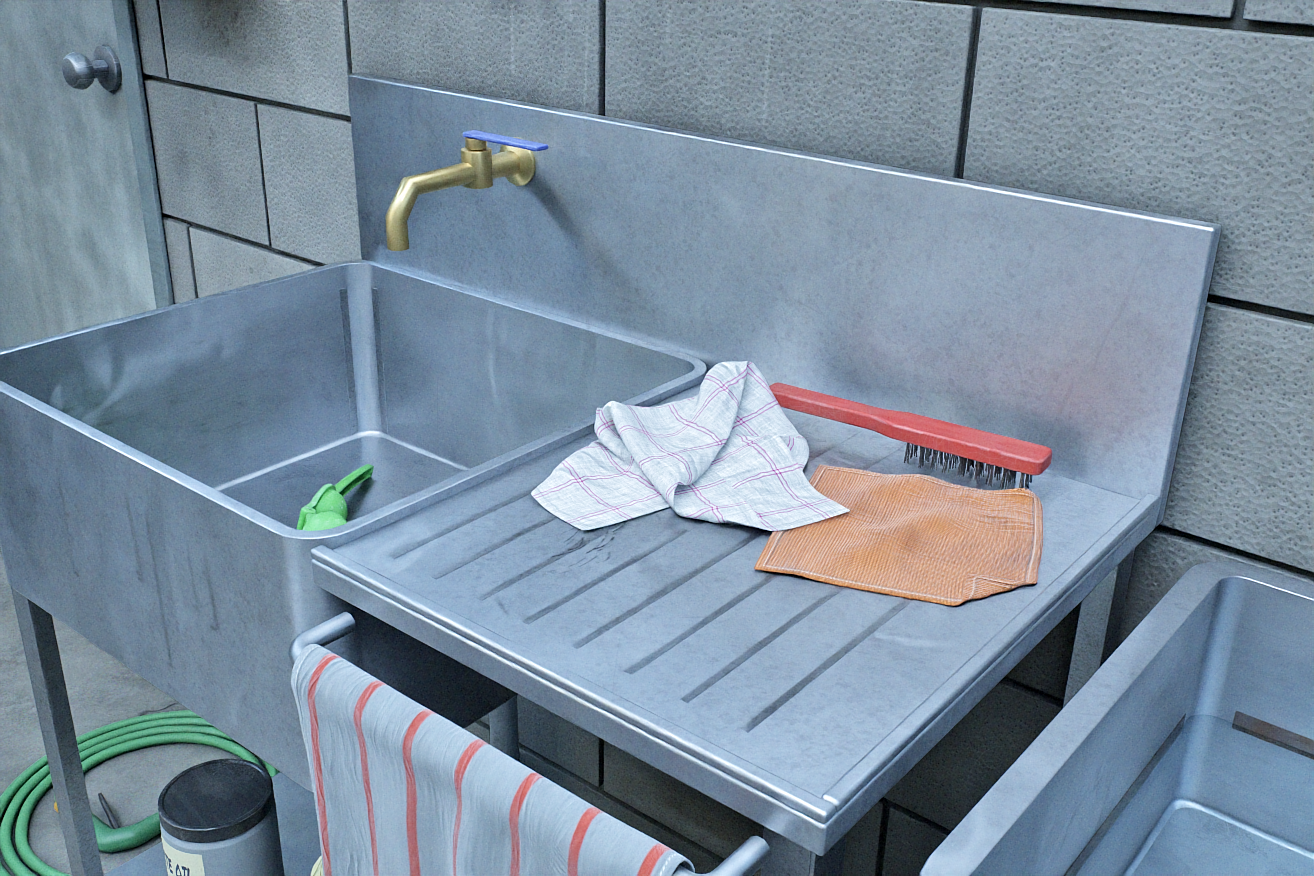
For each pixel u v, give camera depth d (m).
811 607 0.894
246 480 1.548
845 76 1.133
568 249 1.381
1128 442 1.050
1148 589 1.102
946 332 1.124
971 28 1.051
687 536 0.984
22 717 2.115
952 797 1.306
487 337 1.489
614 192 1.316
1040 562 0.959
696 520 1.008
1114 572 1.043
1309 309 0.952
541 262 1.413
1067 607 0.926
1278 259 0.955
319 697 0.859
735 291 1.257
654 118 1.281
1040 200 1.034
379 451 1.630
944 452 1.114
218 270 1.866
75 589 1.227
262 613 1.010
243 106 1.707
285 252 1.767
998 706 1.236
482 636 0.838
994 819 0.748
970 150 1.081
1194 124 0.963
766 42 1.173
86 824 1.510
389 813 0.848
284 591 0.979
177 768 2.006
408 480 1.557
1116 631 1.089
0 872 1.775
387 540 0.968
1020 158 1.056
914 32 1.080
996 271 1.077
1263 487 1.013
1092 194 1.027
